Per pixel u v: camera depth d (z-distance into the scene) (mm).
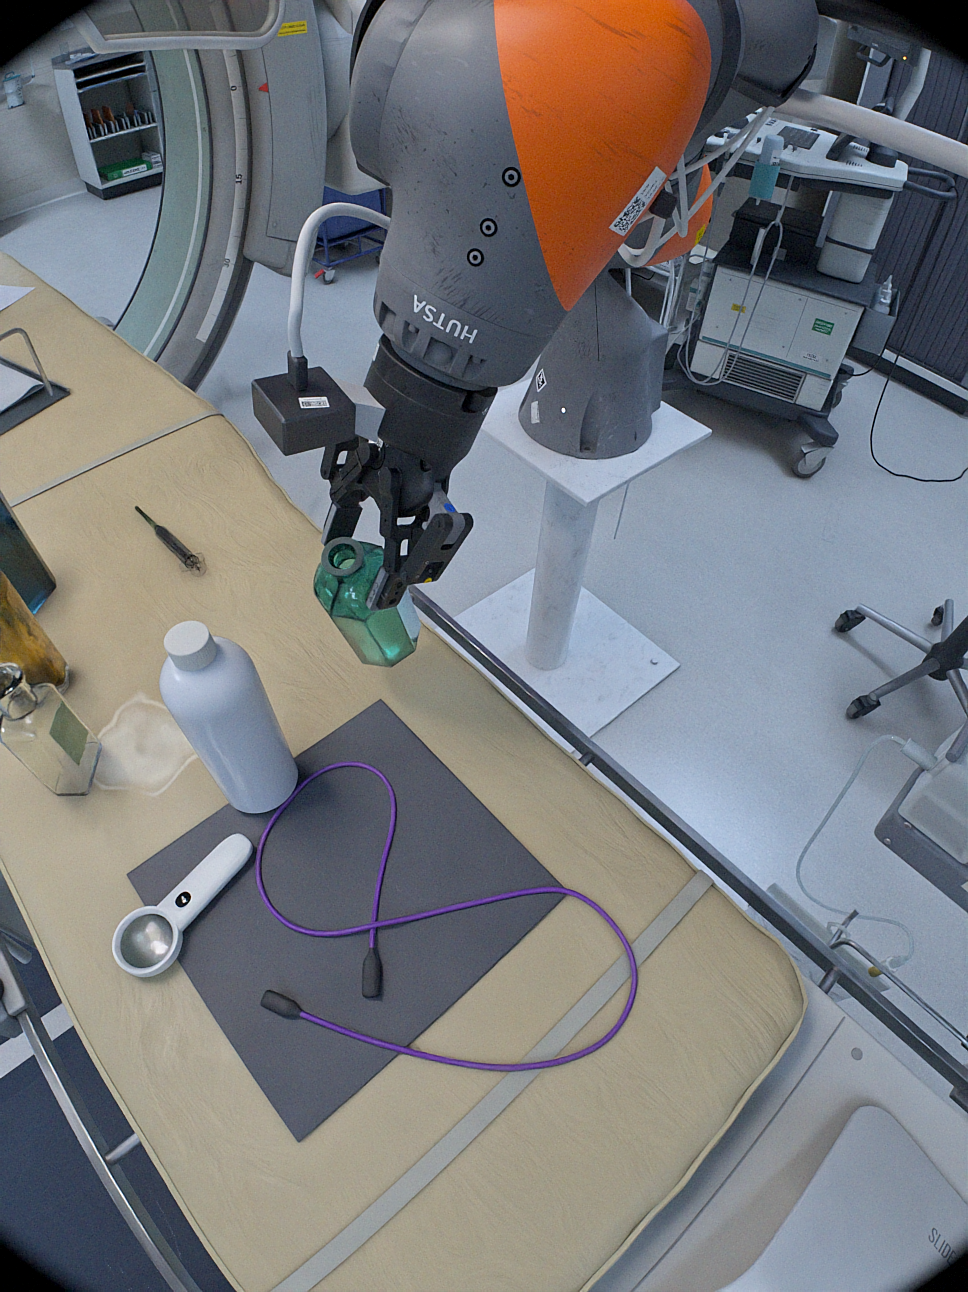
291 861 523
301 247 314
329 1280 358
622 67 239
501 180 270
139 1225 426
